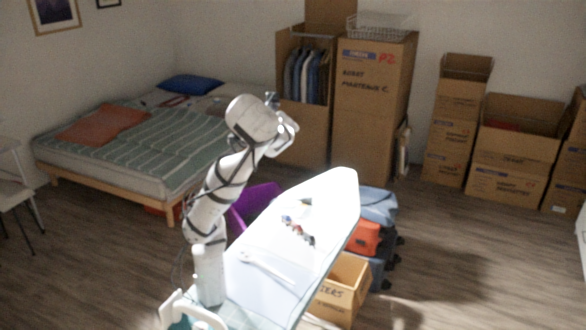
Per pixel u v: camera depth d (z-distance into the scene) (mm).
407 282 2567
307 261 1475
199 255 1201
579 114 2822
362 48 3081
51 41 3337
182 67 4697
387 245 2489
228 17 4141
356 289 2112
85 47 3632
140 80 4303
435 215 3196
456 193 3475
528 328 2258
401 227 3060
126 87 4157
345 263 2361
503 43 3166
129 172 2895
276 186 3079
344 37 3135
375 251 2381
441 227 3062
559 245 2881
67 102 3599
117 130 3290
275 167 3857
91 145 3146
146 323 2281
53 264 2689
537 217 3176
